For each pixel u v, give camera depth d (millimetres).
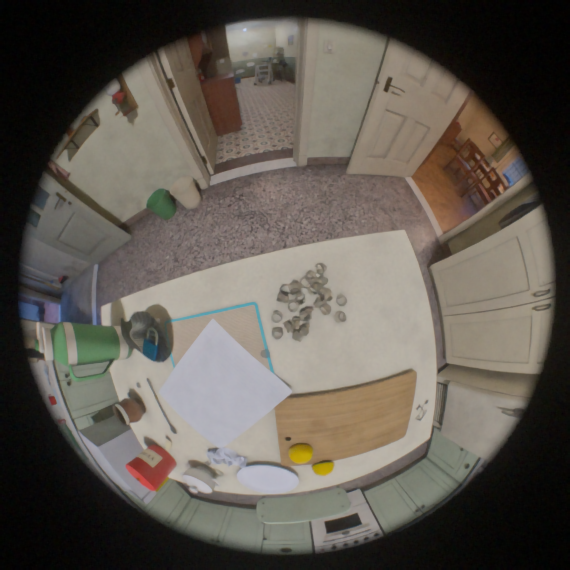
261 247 1160
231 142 1443
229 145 1429
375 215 1226
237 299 329
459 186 1464
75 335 122
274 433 272
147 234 1204
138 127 403
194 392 285
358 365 303
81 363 122
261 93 1958
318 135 987
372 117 643
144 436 237
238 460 237
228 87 799
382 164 1158
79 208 444
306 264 343
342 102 644
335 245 352
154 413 265
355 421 260
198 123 816
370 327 318
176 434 256
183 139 703
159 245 1176
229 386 291
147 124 429
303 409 270
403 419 252
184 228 1202
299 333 297
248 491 213
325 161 1293
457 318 802
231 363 301
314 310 326
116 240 1059
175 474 205
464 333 725
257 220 1203
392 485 511
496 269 411
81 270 1115
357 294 332
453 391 611
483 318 538
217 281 336
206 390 287
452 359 825
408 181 1348
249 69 2319
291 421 264
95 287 1101
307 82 476
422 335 311
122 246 1192
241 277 338
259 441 266
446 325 928
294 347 312
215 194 1265
